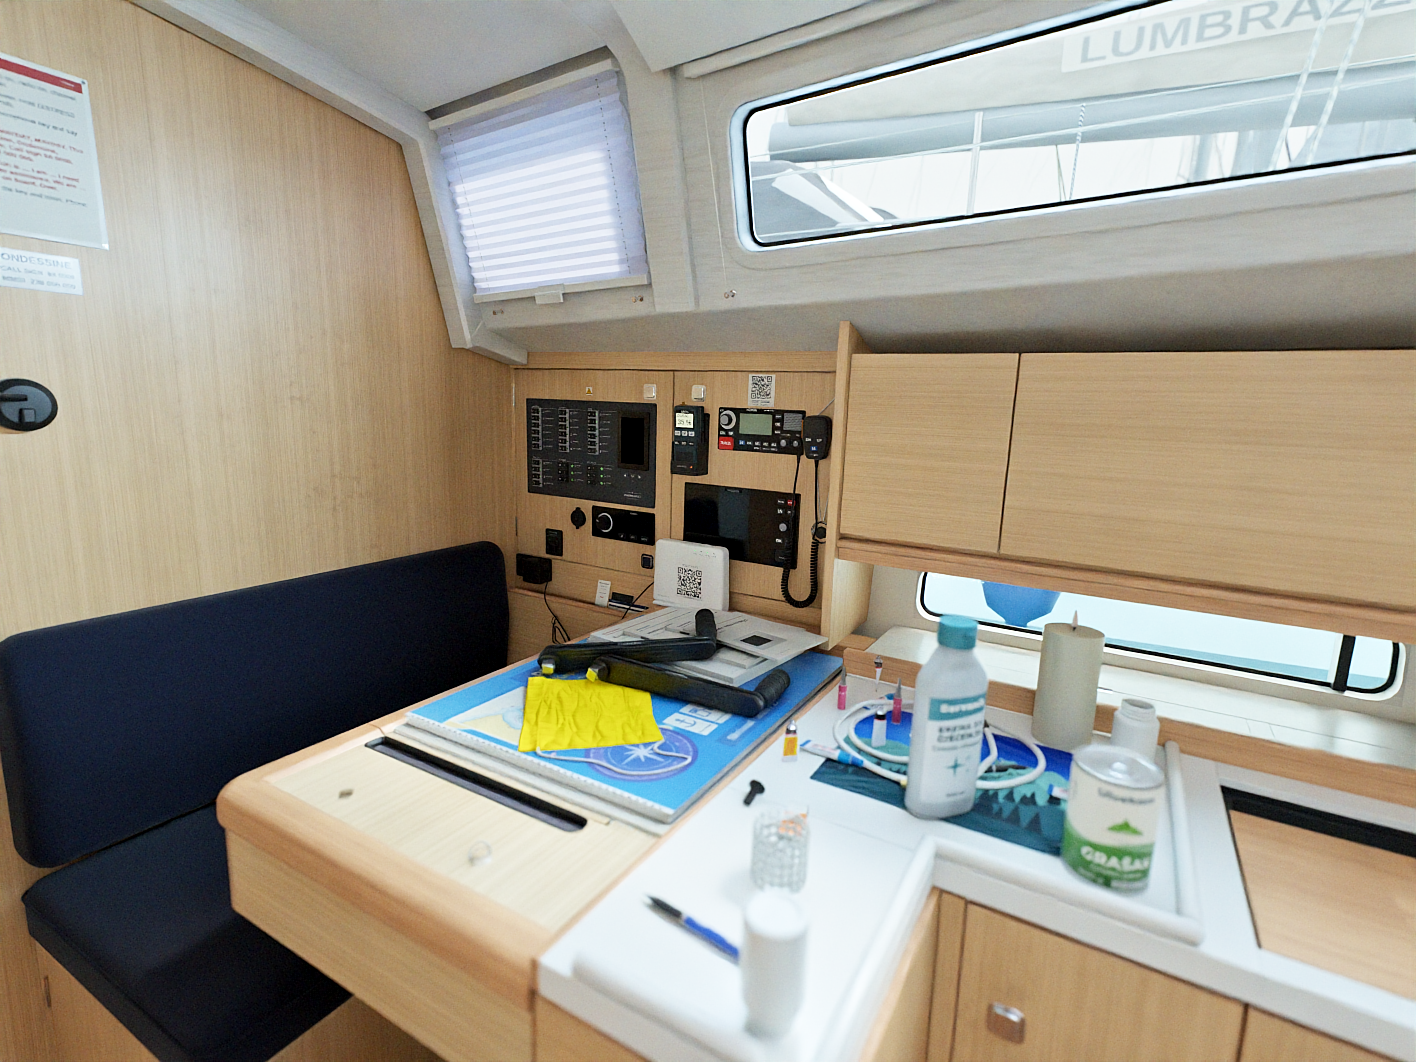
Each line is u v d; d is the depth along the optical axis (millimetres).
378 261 1412
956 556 1132
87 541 1071
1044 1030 672
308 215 1288
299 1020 893
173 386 1141
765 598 1470
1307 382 897
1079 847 671
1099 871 658
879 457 1182
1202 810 803
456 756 911
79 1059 1046
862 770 859
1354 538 895
